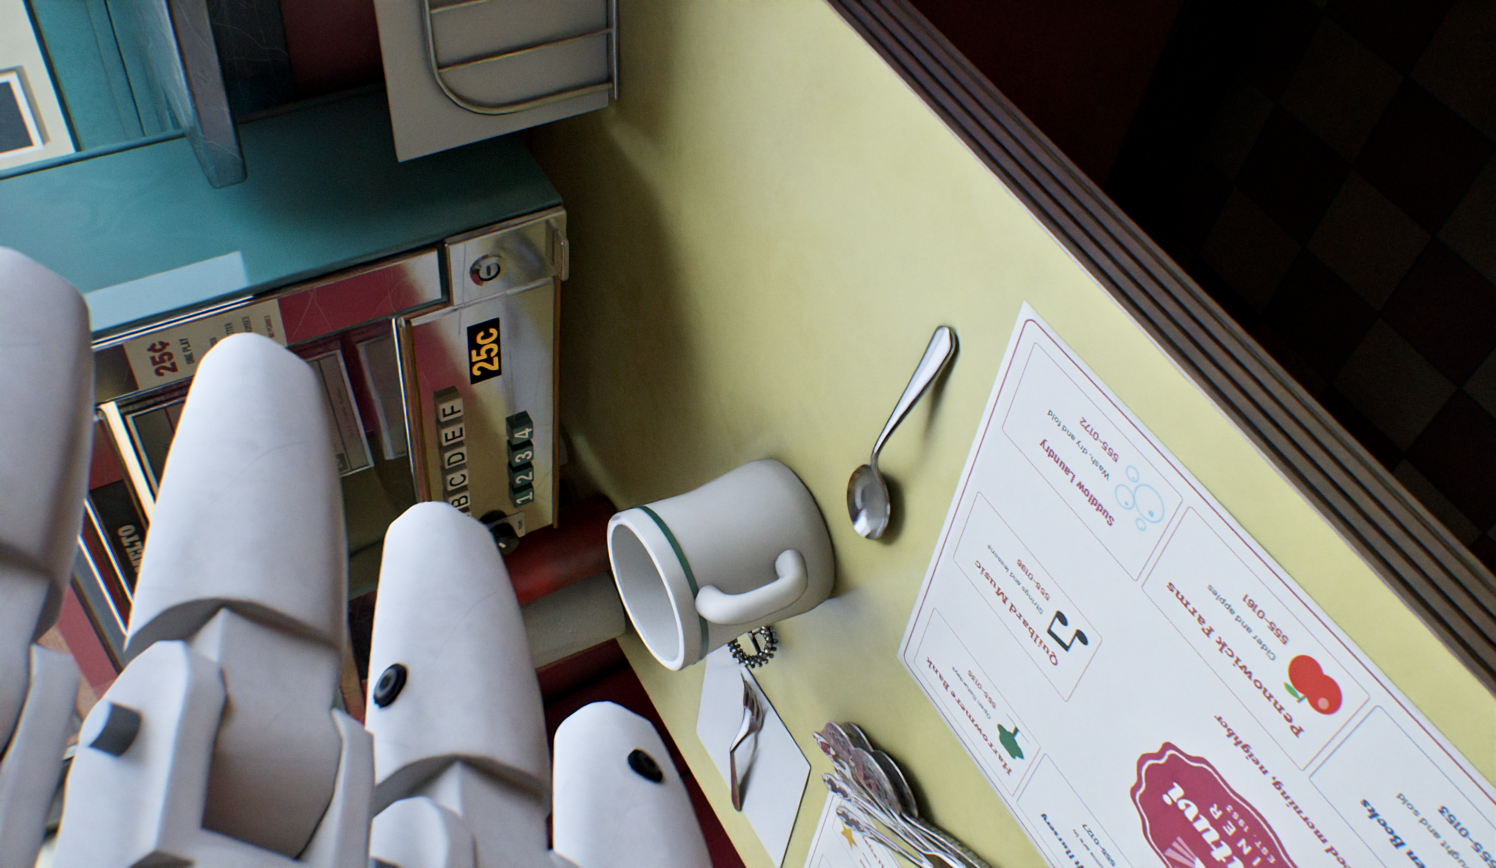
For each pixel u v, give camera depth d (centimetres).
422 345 75.0
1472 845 38.4
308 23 74.9
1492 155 109.6
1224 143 133.8
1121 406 45.5
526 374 81.7
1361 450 41.0
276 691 8.4
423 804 9.1
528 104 71.5
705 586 66.1
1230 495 42.3
